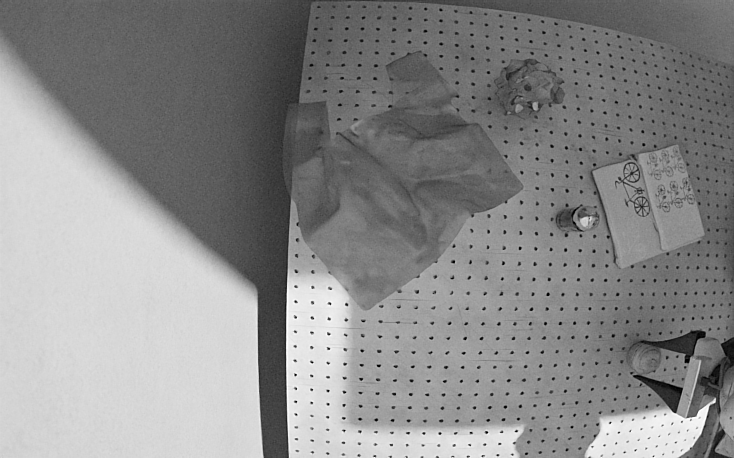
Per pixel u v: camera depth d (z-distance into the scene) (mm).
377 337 704
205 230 581
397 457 704
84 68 273
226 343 670
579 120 704
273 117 899
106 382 329
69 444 256
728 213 704
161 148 435
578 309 704
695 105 704
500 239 704
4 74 183
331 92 704
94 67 287
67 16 231
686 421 704
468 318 704
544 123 704
